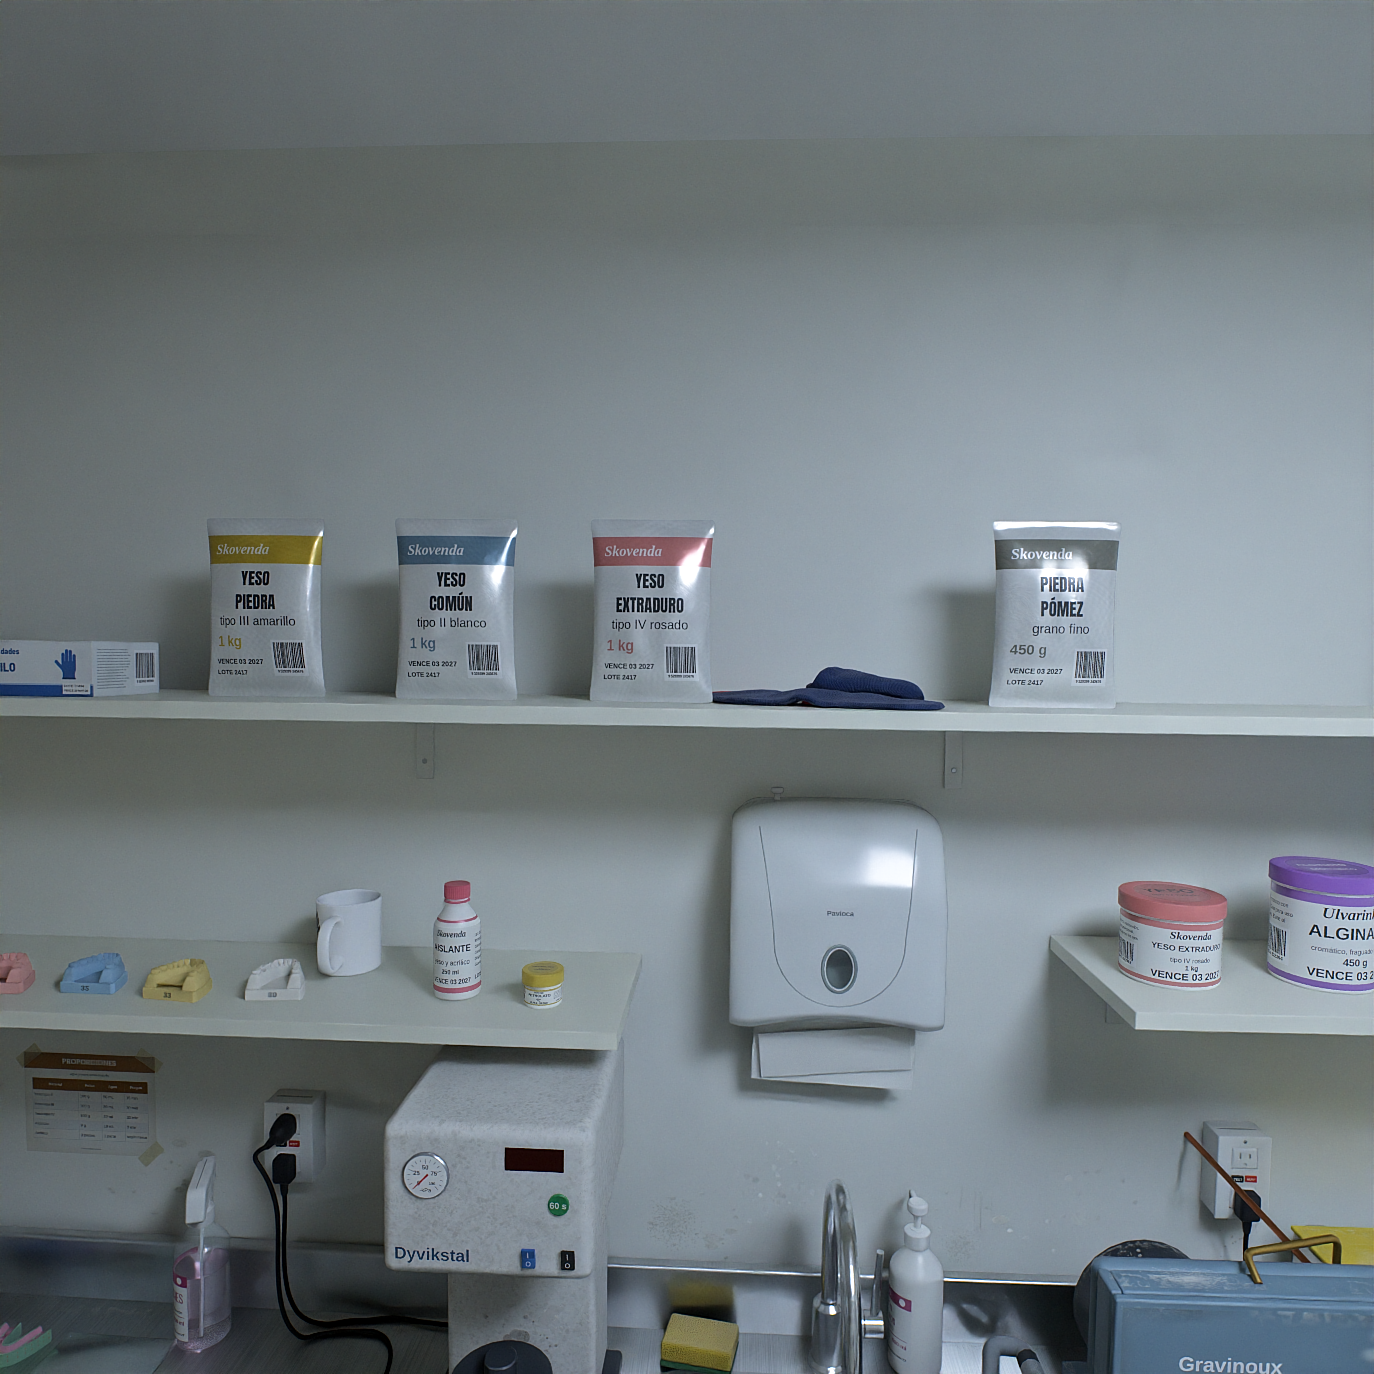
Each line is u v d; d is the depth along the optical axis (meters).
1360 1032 0.965
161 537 1.282
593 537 1.101
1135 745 1.229
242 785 1.292
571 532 1.254
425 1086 1.000
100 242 1.269
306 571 1.108
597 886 1.273
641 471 1.246
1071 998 1.247
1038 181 1.187
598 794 1.267
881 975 1.141
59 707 1.020
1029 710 1.021
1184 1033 1.241
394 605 1.270
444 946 1.084
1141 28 0.931
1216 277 1.198
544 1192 0.912
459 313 1.249
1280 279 1.194
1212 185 1.179
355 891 1.236
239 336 1.265
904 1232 1.197
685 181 1.206
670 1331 1.212
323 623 1.276
